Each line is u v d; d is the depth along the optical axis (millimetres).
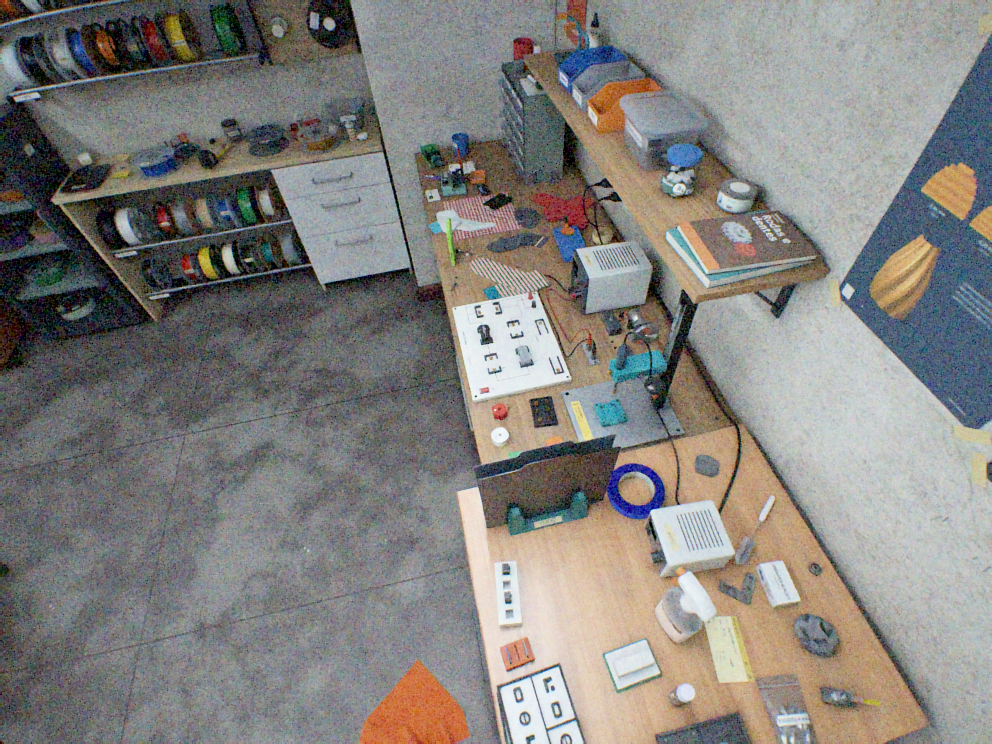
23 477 2232
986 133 569
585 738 800
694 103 1147
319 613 1814
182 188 2692
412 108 2071
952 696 768
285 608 1829
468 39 1923
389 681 1666
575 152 2052
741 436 1150
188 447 2303
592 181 1926
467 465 2186
